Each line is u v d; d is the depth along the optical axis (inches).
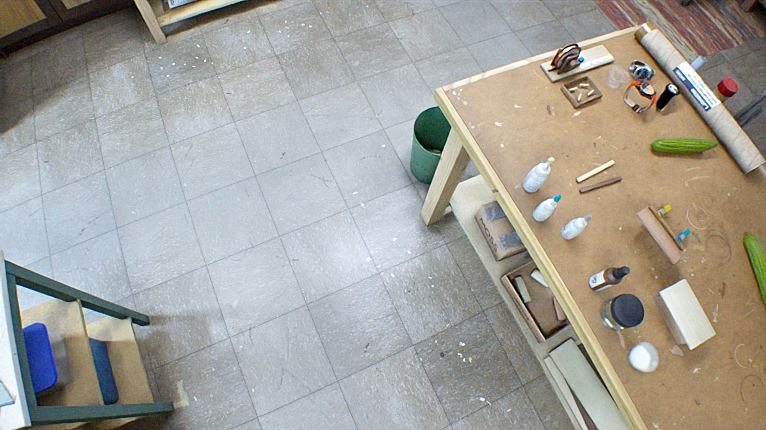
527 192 37.05
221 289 62.18
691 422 30.00
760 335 32.86
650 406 30.44
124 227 65.10
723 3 95.42
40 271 61.54
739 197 38.14
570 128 39.99
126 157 69.91
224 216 66.65
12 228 63.94
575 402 51.22
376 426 56.06
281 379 57.79
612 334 32.53
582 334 32.94
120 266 62.65
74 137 71.03
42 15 73.74
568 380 51.80
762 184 38.93
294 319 61.03
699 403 30.58
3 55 76.70
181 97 75.13
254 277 63.12
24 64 77.24
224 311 60.96
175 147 71.06
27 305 59.38
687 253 35.54
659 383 31.14
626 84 42.68
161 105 74.29
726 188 38.44
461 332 61.45
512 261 58.33
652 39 43.14
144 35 80.75
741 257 35.65
